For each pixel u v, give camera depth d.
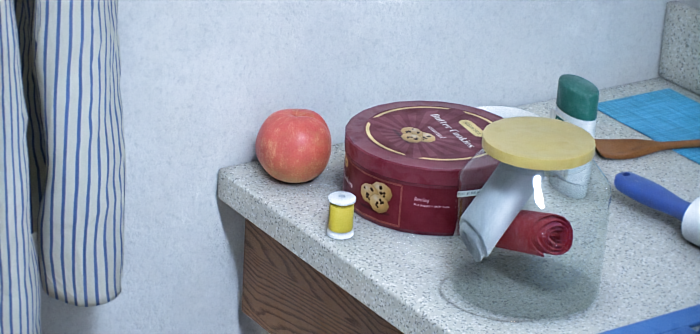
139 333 2.330
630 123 2.485
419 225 2.165
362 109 2.395
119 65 2.101
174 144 2.264
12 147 1.947
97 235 2.104
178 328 2.358
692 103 2.557
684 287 2.093
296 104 2.339
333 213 2.141
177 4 2.201
